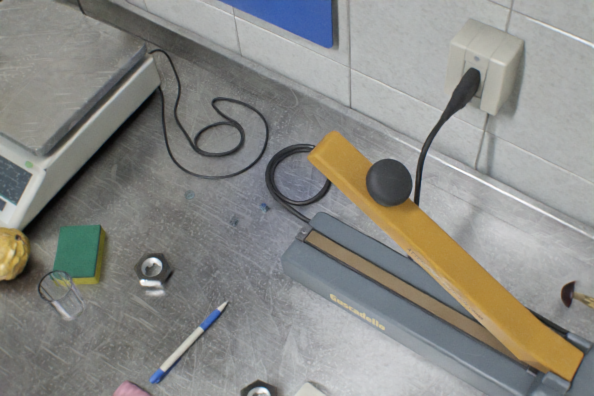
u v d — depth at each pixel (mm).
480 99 782
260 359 865
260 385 826
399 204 684
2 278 925
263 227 972
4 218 964
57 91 997
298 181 1011
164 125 1081
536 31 725
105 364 872
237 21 1043
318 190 1001
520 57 759
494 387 782
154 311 910
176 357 865
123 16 1181
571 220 878
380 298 840
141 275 919
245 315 900
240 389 845
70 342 892
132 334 894
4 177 979
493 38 744
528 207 898
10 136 957
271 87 1063
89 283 935
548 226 901
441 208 971
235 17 1040
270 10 949
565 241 901
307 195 997
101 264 954
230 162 1038
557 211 887
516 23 734
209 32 1112
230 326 892
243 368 860
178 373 861
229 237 966
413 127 973
